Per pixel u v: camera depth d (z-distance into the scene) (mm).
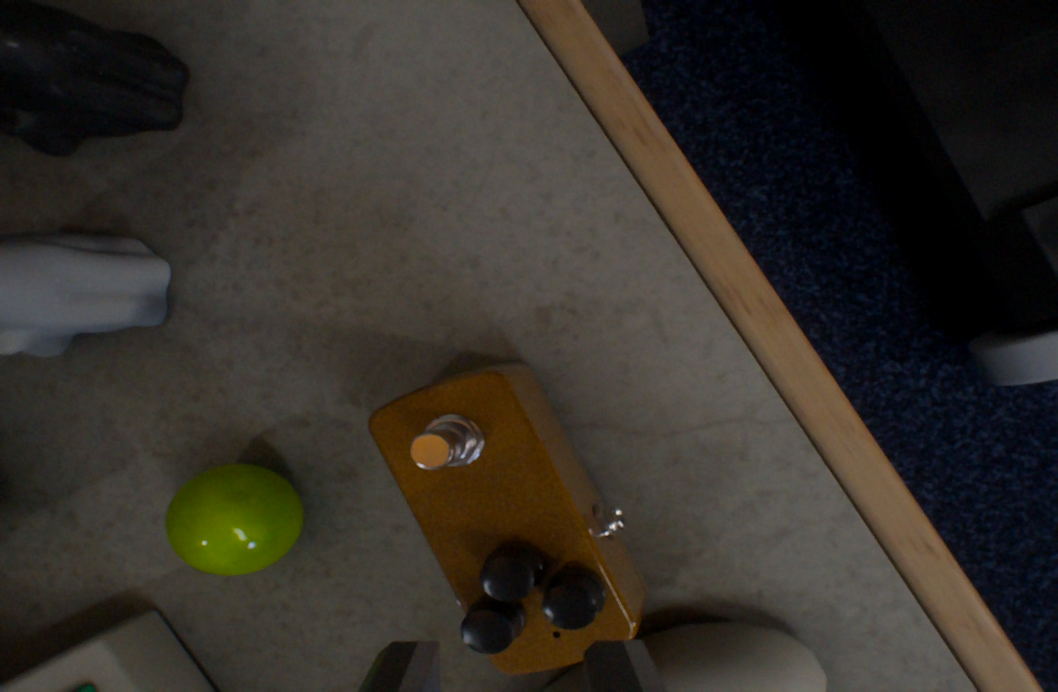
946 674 240
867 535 240
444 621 266
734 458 245
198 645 283
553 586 210
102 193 275
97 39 231
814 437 242
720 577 249
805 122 931
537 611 224
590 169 246
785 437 242
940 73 728
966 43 722
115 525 285
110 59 237
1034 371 760
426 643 134
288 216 264
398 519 266
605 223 247
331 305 264
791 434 242
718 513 248
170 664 272
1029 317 736
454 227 255
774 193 944
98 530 286
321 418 268
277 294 267
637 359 248
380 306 261
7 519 292
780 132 937
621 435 251
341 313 264
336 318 264
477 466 224
